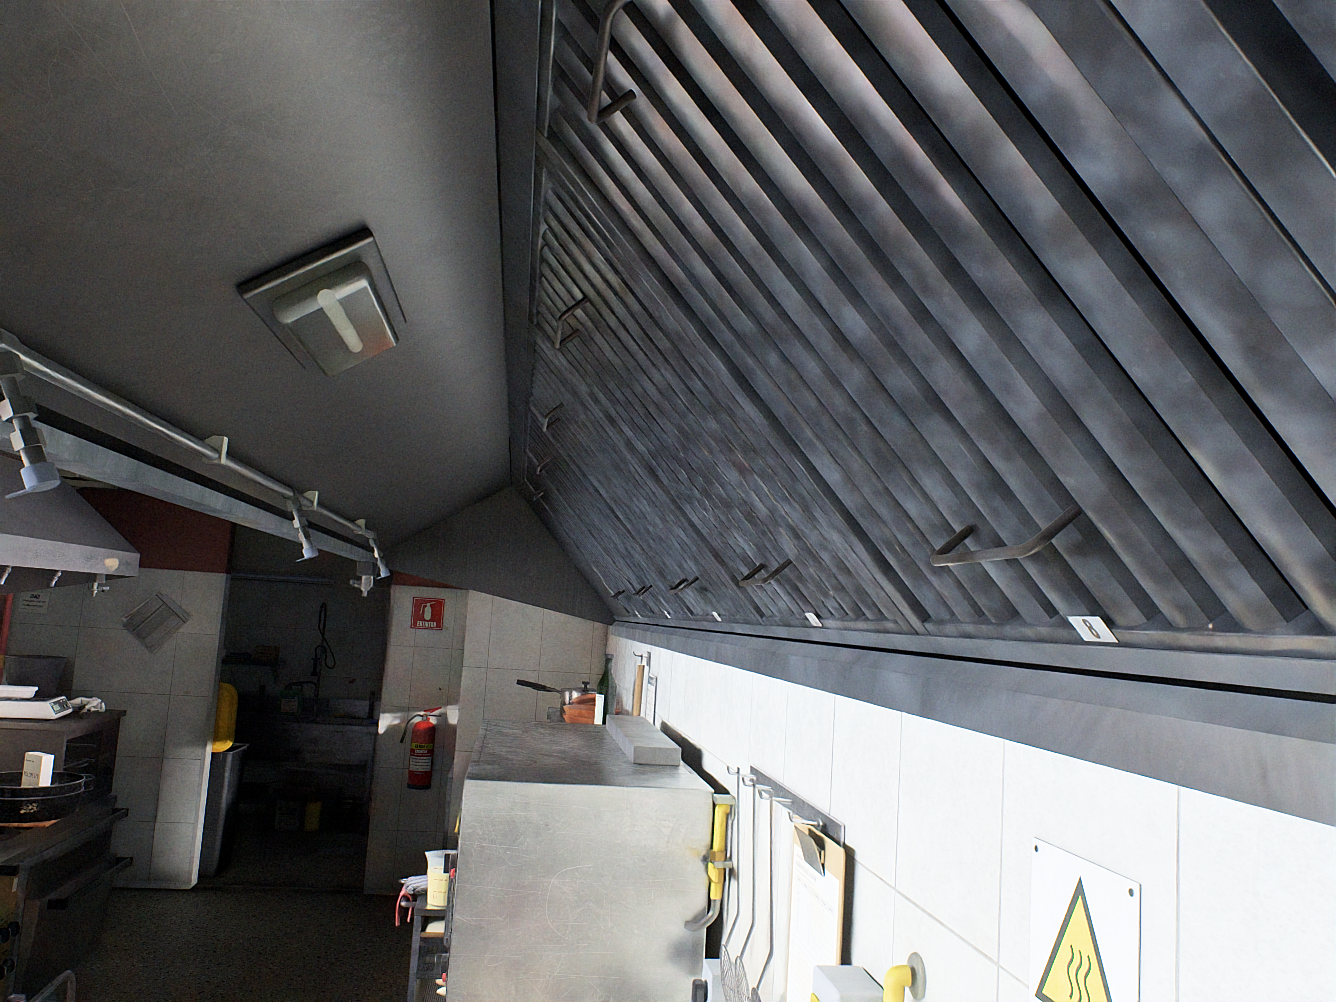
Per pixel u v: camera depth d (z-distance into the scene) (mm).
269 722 8114
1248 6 252
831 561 838
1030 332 403
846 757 1353
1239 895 619
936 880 1046
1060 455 444
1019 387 439
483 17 647
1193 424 358
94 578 4307
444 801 6689
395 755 6675
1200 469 418
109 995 4657
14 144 535
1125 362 368
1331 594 356
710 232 612
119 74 525
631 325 880
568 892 1945
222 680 8760
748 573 1049
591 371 1141
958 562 526
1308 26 236
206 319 861
